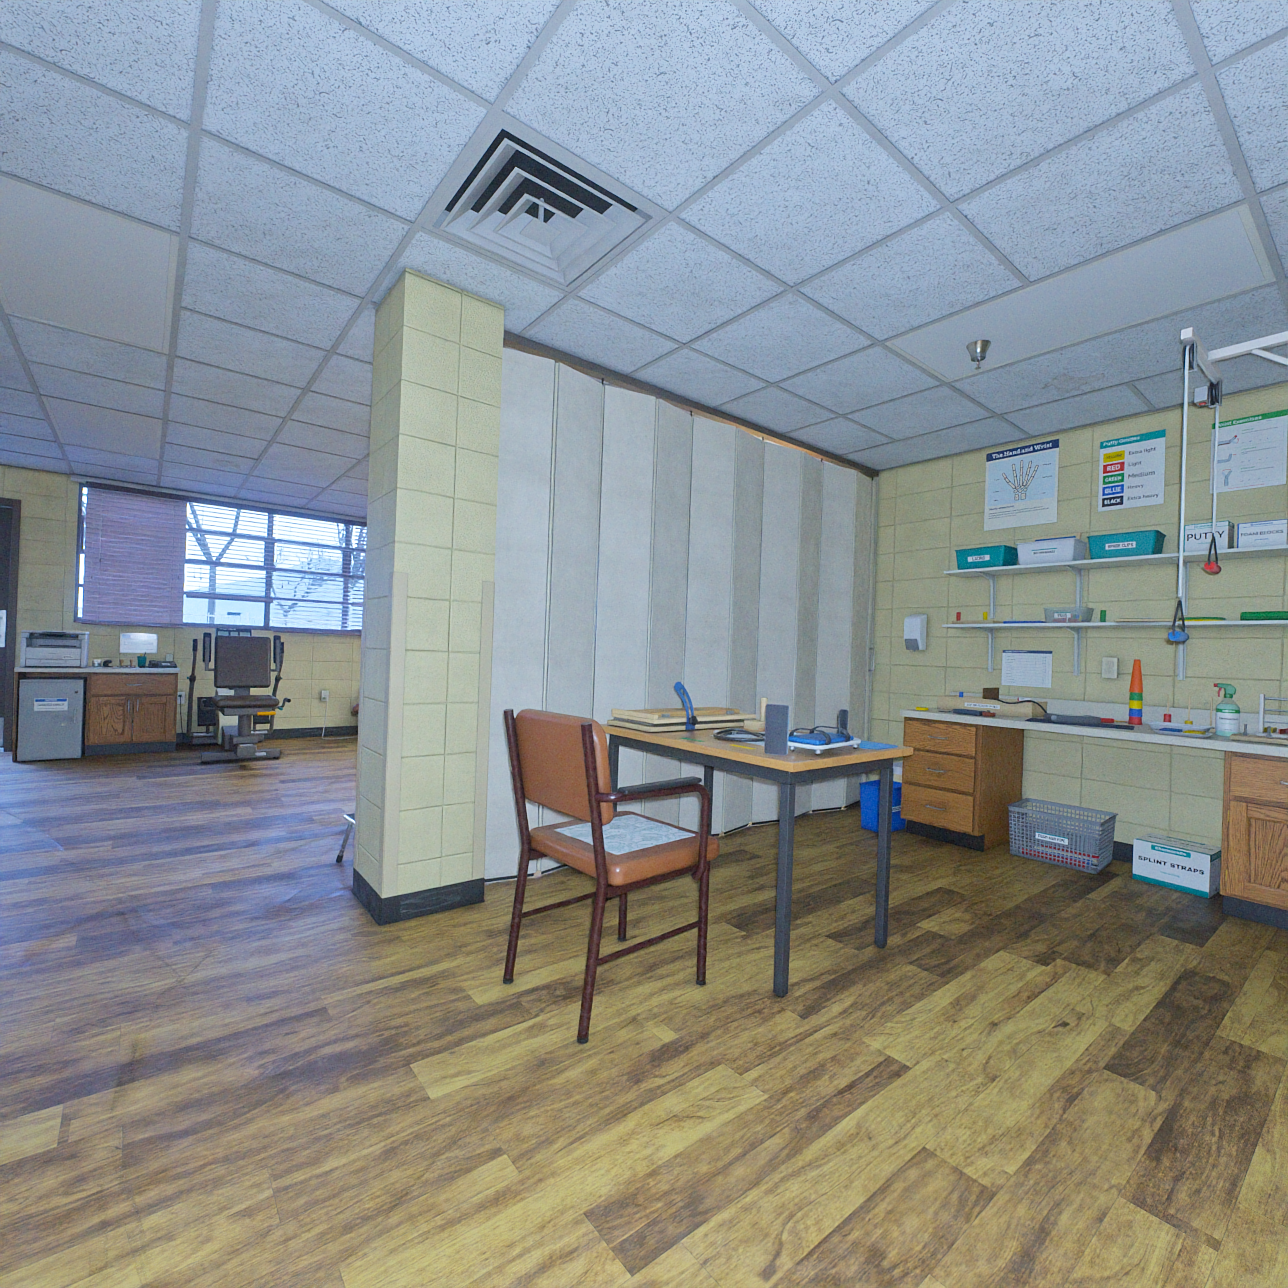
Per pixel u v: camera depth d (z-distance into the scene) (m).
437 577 2.455
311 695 6.889
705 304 2.543
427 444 2.420
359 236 2.186
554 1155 1.307
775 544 3.959
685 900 2.696
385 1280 1.033
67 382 3.543
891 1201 1.222
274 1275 1.033
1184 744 2.771
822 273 2.297
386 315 2.534
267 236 2.202
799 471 4.037
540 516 2.886
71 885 2.602
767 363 3.035
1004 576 3.980
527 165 1.929
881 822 2.317
